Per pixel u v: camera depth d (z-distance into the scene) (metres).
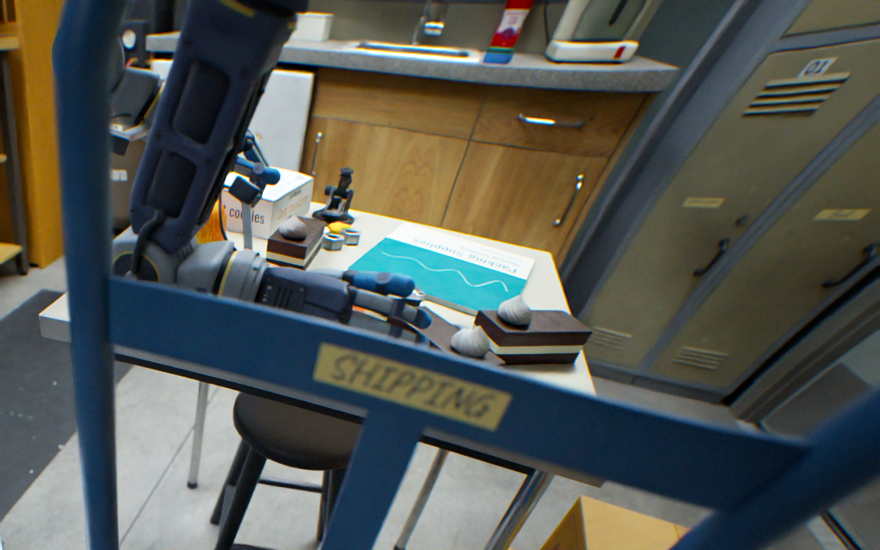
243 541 1.396
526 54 1.740
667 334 1.839
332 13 1.909
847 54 1.381
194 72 0.362
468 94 1.527
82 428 0.356
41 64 1.972
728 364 1.828
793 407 1.729
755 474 0.221
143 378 1.874
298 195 0.838
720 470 0.225
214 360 0.295
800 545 1.435
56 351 1.979
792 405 1.735
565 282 2.024
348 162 1.775
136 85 0.512
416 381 0.257
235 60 0.338
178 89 0.363
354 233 0.816
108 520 0.415
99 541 0.430
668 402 1.931
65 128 0.232
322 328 0.260
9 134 2.001
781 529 0.224
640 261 1.737
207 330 0.285
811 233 1.569
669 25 1.664
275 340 0.274
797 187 1.524
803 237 1.578
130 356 0.616
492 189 1.658
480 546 1.404
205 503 1.482
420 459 1.636
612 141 1.475
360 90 1.623
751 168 1.524
